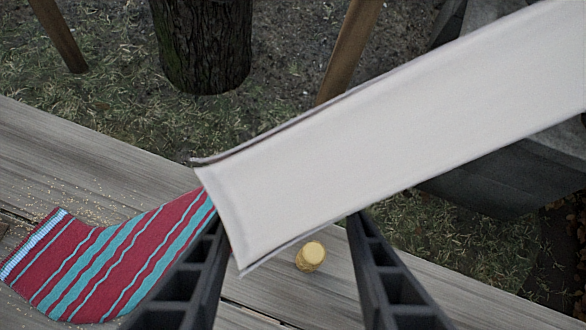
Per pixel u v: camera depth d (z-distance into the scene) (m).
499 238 1.460
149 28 1.633
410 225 1.438
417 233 1.426
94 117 1.453
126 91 1.510
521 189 1.262
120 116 1.467
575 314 1.337
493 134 0.087
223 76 1.475
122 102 1.490
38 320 0.406
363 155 0.091
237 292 0.439
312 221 0.092
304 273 0.456
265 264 0.454
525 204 1.328
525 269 1.426
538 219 1.509
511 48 0.088
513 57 0.088
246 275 0.447
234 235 0.095
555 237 1.487
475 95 0.088
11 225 0.438
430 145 0.089
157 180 0.477
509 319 0.463
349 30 0.869
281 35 1.700
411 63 0.091
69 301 0.409
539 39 0.087
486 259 1.423
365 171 0.091
